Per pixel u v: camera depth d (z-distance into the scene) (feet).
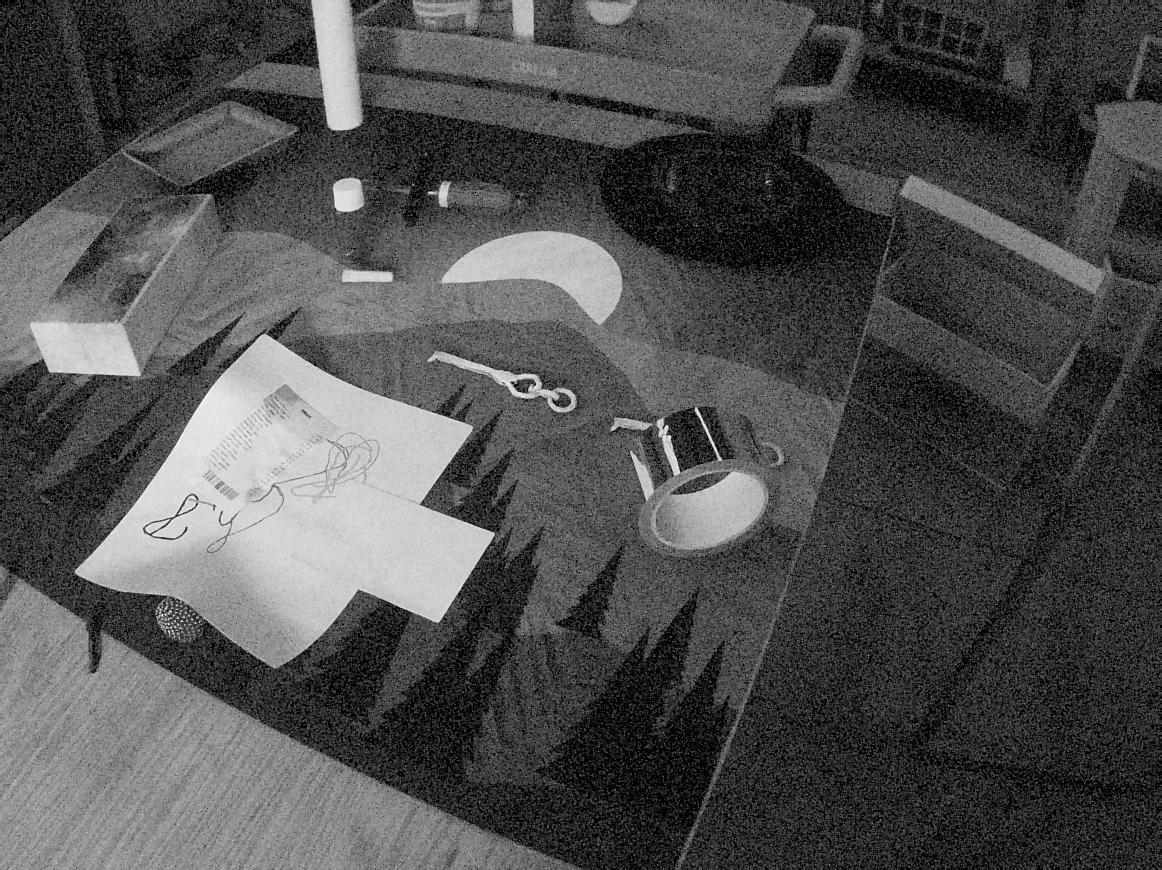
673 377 2.658
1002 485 5.821
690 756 1.839
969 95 10.567
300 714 1.900
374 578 2.158
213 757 1.821
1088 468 2.908
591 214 3.277
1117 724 4.519
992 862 4.024
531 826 1.731
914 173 8.903
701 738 1.868
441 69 4.422
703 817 4.326
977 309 6.257
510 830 1.724
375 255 3.104
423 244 3.146
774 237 3.090
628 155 3.496
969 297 6.255
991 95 10.617
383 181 3.468
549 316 2.856
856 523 5.655
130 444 2.473
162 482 2.351
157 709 1.896
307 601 2.107
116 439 2.488
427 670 1.988
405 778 1.802
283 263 3.085
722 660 2.003
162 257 2.772
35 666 1.951
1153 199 6.389
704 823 4.302
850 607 5.209
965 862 4.042
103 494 2.338
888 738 4.593
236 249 3.160
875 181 3.525
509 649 2.029
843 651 4.998
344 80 3.642
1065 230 8.279
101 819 1.691
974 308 6.272
